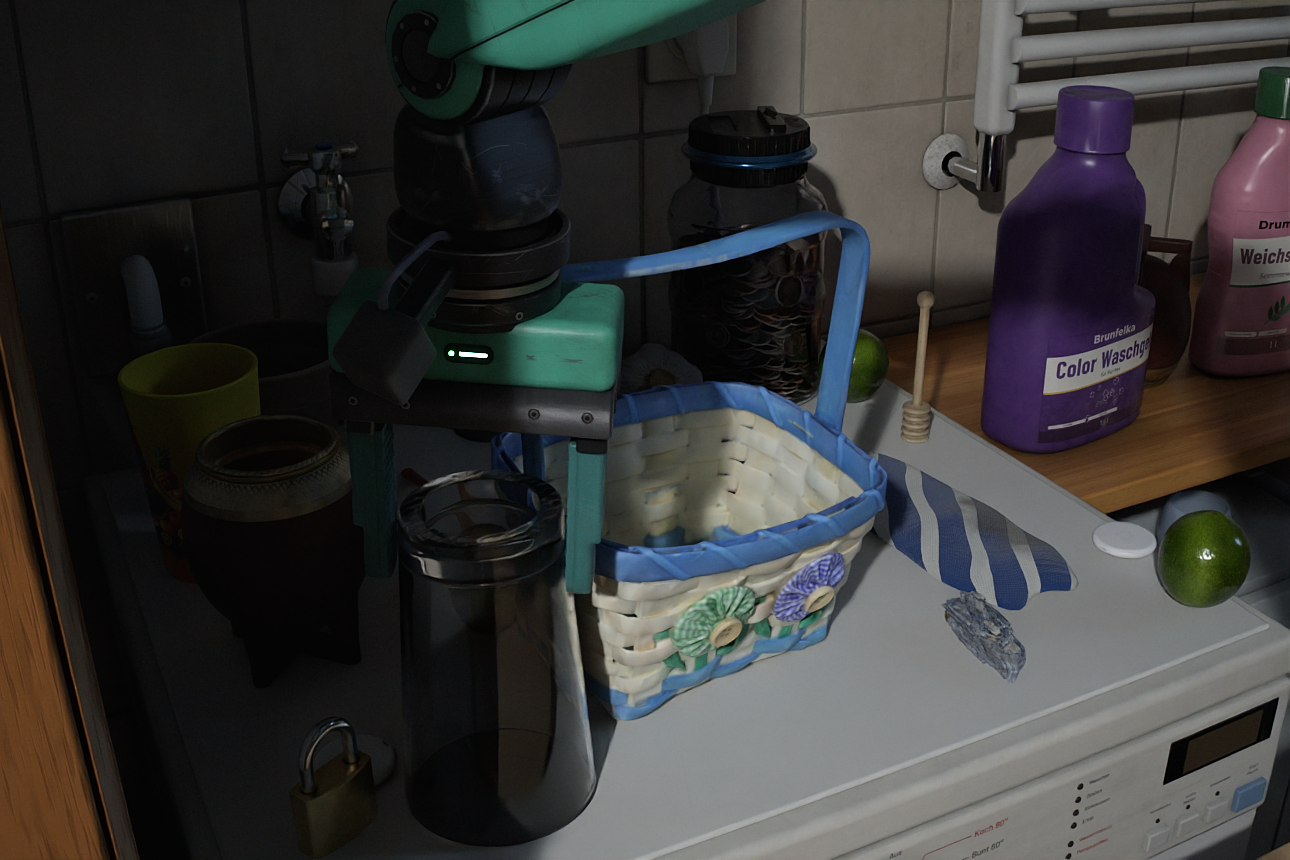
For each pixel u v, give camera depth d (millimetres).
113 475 979
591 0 434
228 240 1022
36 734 265
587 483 582
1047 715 731
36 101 924
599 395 550
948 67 1261
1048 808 733
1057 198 1043
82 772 273
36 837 273
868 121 1242
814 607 726
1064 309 1057
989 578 832
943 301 1359
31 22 904
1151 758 761
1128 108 1034
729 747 705
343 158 995
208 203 1005
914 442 1015
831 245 1273
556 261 534
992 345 1104
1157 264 1203
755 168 991
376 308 475
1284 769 1350
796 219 721
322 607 733
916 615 813
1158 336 1193
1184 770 780
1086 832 758
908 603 825
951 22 1244
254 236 1030
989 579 832
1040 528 904
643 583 657
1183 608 816
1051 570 838
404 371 474
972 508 900
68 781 272
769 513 823
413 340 471
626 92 1125
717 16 466
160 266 992
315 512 711
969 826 706
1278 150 1169
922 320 984
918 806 684
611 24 433
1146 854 797
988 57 1191
